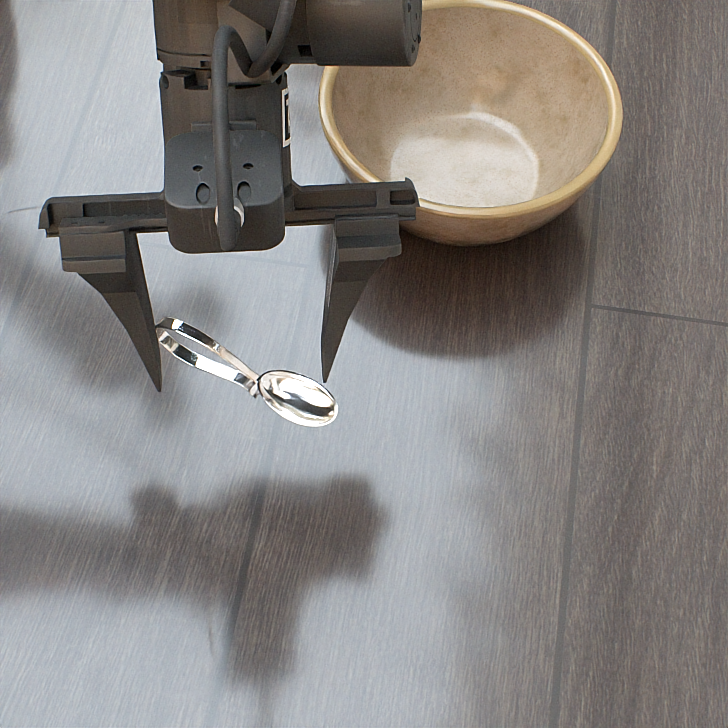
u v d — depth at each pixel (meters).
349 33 0.611
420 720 0.706
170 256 0.863
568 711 0.711
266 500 0.772
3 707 0.704
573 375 0.823
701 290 0.860
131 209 0.677
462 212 0.797
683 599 0.747
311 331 0.835
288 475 0.781
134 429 0.795
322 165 0.906
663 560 0.759
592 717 0.710
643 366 0.828
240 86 0.637
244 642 0.727
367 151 0.887
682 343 0.838
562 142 0.890
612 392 0.817
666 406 0.813
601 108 0.858
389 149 0.903
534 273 0.863
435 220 0.805
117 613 0.733
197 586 0.743
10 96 0.932
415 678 0.719
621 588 0.749
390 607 0.740
